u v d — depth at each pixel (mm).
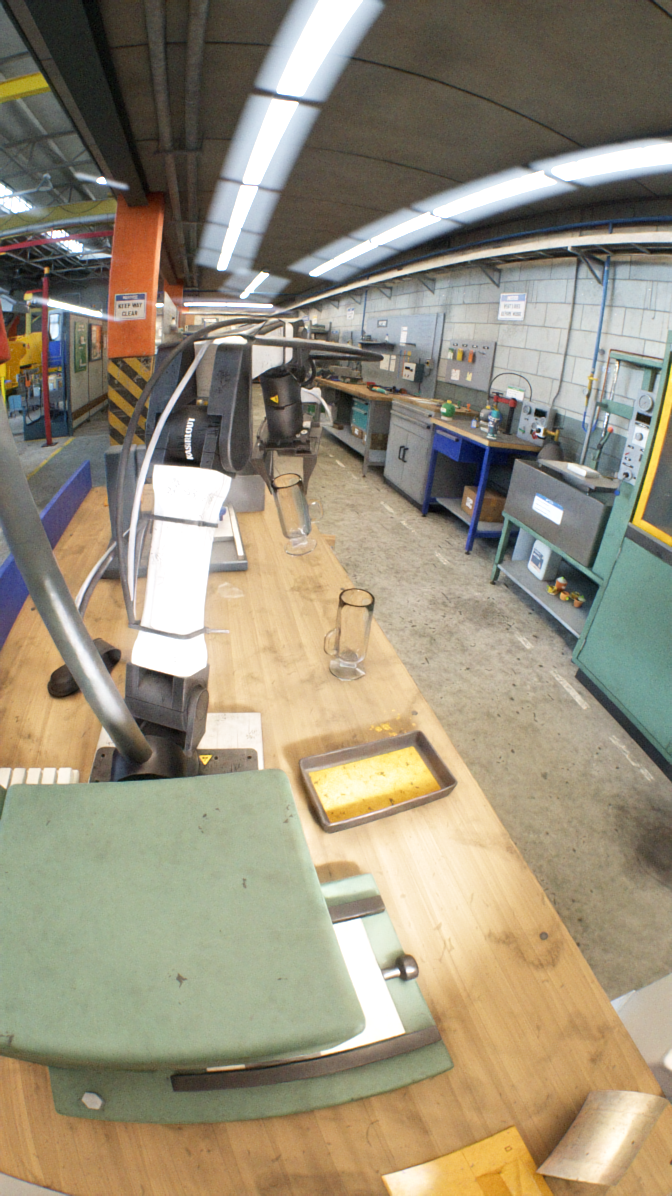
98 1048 72
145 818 154
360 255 5327
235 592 886
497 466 3733
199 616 443
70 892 119
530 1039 243
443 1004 287
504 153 1731
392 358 5467
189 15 549
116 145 1528
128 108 1266
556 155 1567
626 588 1745
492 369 3594
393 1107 193
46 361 5014
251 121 1629
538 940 340
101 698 183
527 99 1092
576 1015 256
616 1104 128
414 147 1891
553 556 2635
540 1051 229
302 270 6842
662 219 1577
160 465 398
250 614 824
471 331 3800
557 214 2405
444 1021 271
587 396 2558
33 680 596
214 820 159
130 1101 154
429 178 2365
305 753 559
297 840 157
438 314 4260
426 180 2413
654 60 468
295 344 384
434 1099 198
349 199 3046
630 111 879
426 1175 121
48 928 104
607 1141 94
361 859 431
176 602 407
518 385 3312
